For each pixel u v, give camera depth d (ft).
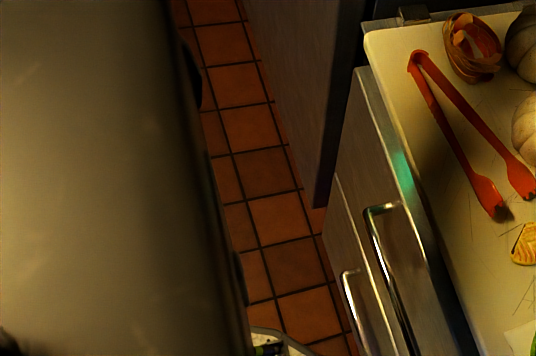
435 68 2.106
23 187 0.426
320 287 4.898
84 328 0.403
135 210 0.439
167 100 0.480
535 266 1.995
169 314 0.419
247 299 0.823
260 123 5.298
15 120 0.441
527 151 2.024
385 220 2.651
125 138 0.456
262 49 4.661
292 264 4.912
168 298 0.423
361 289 3.598
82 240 0.423
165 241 0.436
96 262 0.420
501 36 2.316
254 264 4.834
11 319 0.394
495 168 2.096
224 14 5.604
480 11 2.416
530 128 1.974
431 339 2.456
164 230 0.439
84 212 0.430
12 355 0.382
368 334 3.765
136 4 0.500
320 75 3.010
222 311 0.442
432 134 2.082
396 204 2.423
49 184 0.431
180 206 0.450
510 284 1.948
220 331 0.432
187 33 5.439
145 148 0.458
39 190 0.428
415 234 2.299
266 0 3.910
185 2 5.555
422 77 2.067
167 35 0.512
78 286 0.411
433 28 2.248
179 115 0.485
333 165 3.858
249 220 4.957
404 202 2.336
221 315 0.439
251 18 4.777
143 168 0.452
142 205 0.442
